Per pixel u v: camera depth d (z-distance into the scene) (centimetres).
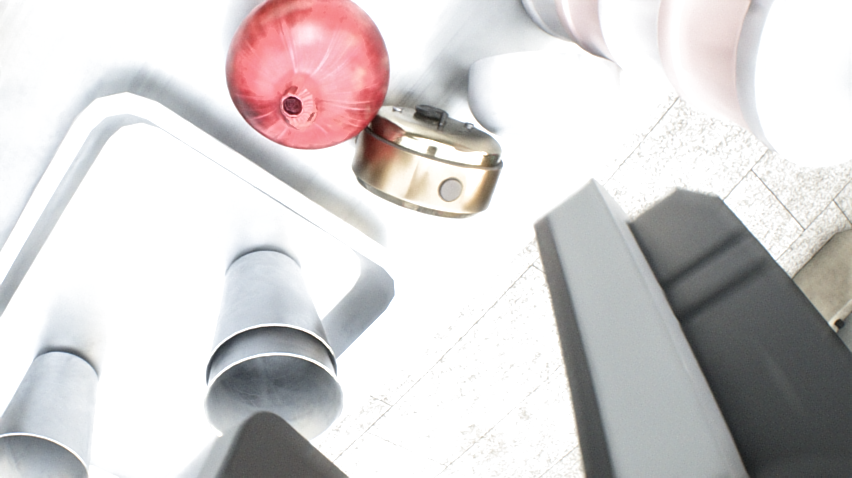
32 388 38.5
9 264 35.8
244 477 6.8
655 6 19.3
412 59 32.5
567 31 27.1
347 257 38.6
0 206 37.3
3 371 43.9
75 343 42.4
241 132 34.8
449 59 32.5
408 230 37.7
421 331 41.6
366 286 39.1
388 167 28.7
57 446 41.4
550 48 31.9
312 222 37.2
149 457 48.1
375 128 29.7
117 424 46.3
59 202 36.3
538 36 31.6
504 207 36.8
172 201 36.9
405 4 31.1
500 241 38.0
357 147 31.1
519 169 35.6
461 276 39.4
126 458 48.2
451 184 27.6
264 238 38.0
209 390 29.6
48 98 33.9
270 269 35.6
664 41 19.0
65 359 41.6
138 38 32.3
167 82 33.4
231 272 37.5
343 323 39.8
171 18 31.7
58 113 34.3
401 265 35.4
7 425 35.5
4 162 35.9
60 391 38.5
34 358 43.2
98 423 46.3
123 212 37.3
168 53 32.6
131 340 42.1
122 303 40.6
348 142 35.0
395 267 35.5
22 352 42.9
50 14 31.6
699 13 17.1
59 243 38.4
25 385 39.3
